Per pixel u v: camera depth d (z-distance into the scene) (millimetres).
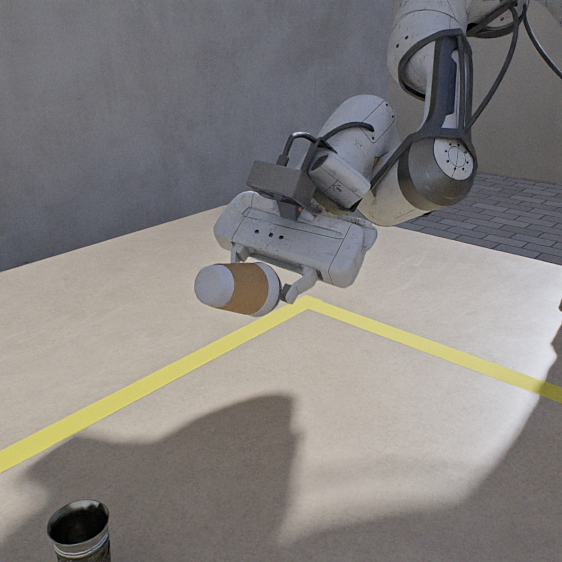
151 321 942
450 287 1042
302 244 735
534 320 926
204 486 608
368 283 1063
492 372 793
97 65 1455
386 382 775
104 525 490
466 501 584
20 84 1332
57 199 1469
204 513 575
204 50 1680
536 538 542
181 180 1741
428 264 1140
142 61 1544
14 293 1047
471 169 746
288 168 686
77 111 1448
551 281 1059
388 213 818
